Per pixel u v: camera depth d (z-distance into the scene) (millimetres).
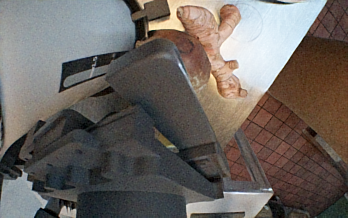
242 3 164
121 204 50
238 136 740
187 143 75
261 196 484
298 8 160
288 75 732
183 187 55
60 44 62
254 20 180
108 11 98
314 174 1893
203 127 64
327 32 800
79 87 108
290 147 1536
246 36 196
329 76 463
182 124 61
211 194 92
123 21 126
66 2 53
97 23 89
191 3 163
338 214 2479
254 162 606
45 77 62
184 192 64
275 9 166
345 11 645
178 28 186
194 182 66
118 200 50
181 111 54
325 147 1307
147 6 134
